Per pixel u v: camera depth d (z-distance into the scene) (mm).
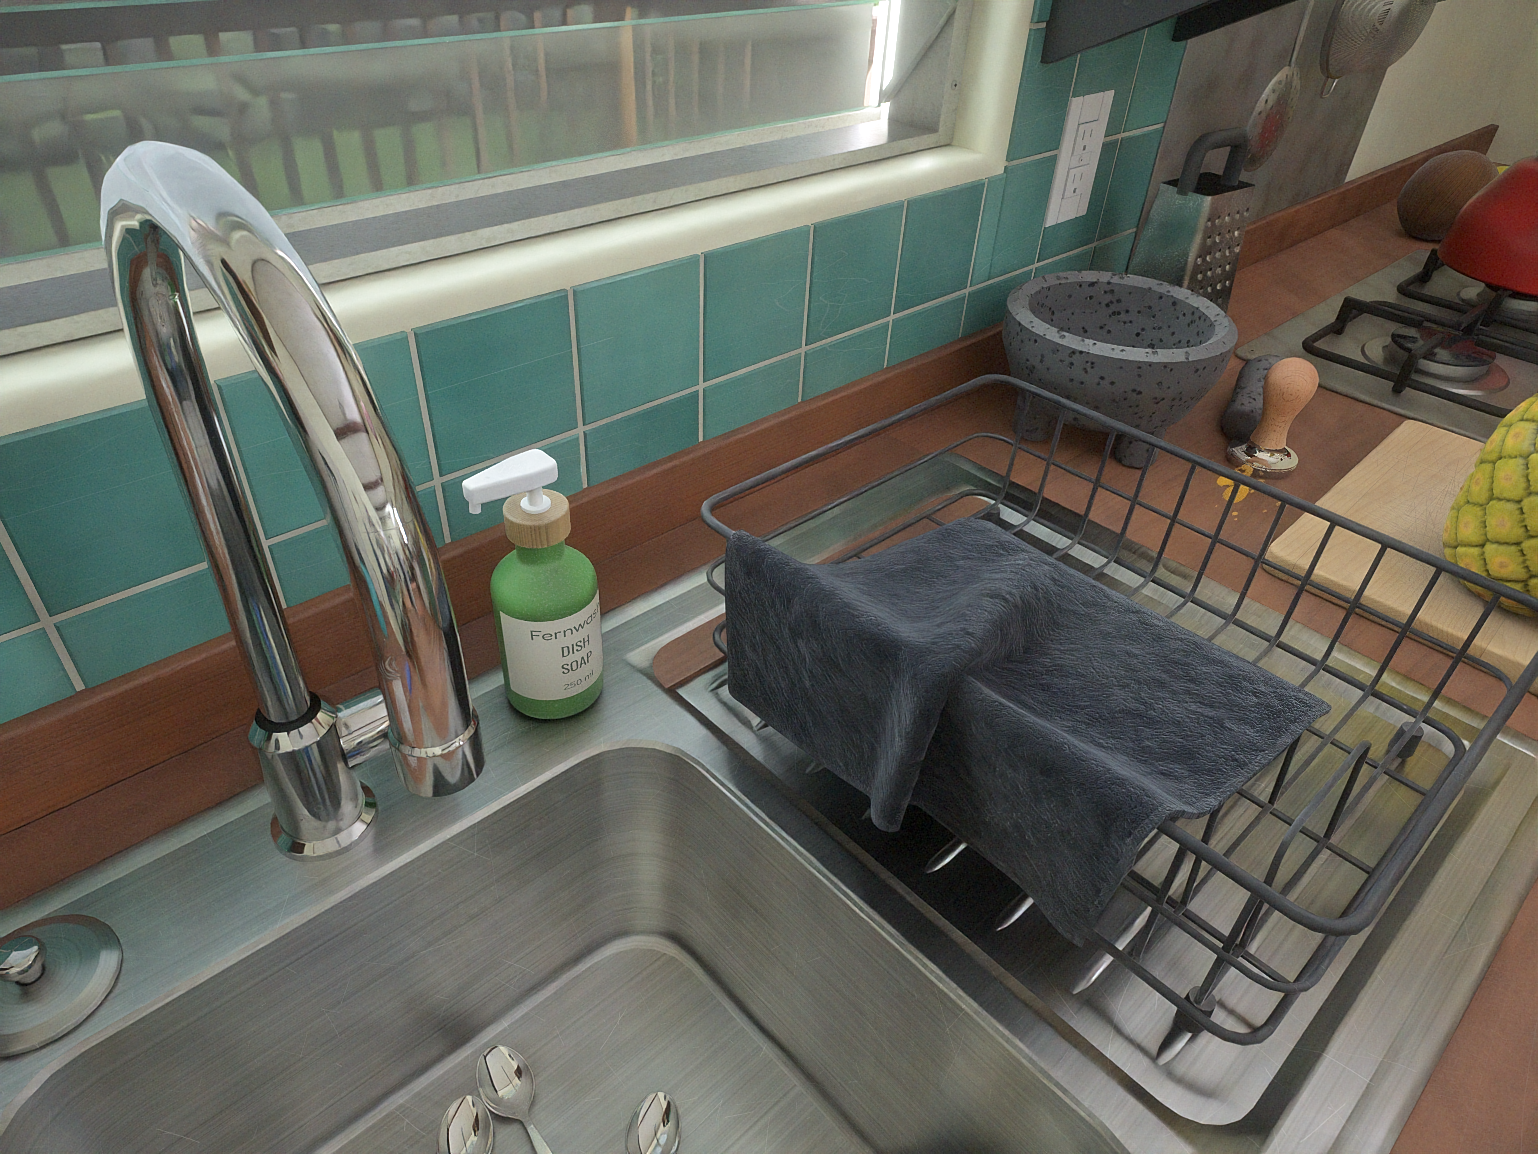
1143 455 852
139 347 352
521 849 568
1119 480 847
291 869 502
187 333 356
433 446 596
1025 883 477
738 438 763
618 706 604
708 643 657
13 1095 410
